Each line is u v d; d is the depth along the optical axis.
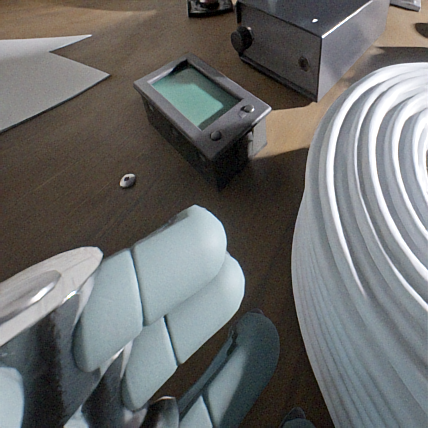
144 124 0.171
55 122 0.161
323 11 0.216
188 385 0.088
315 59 0.201
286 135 0.185
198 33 0.269
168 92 0.161
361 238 0.081
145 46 0.239
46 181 0.133
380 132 0.117
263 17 0.213
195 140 0.134
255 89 0.216
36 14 0.253
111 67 0.209
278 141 0.180
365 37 0.267
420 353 0.061
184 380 0.089
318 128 0.117
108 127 0.164
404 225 0.086
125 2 0.301
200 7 0.306
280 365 0.094
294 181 0.159
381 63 0.273
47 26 0.240
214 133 0.138
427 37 0.336
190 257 0.050
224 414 0.056
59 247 0.113
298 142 0.182
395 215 0.088
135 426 0.052
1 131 0.152
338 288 0.072
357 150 0.106
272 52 0.222
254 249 0.126
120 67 0.211
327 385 0.077
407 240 0.082
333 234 0.081
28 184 0.132
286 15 0.202
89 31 0.244
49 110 0.168
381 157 0.107
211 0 0.304
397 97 0.138
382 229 0.082
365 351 0.062
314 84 0.211
